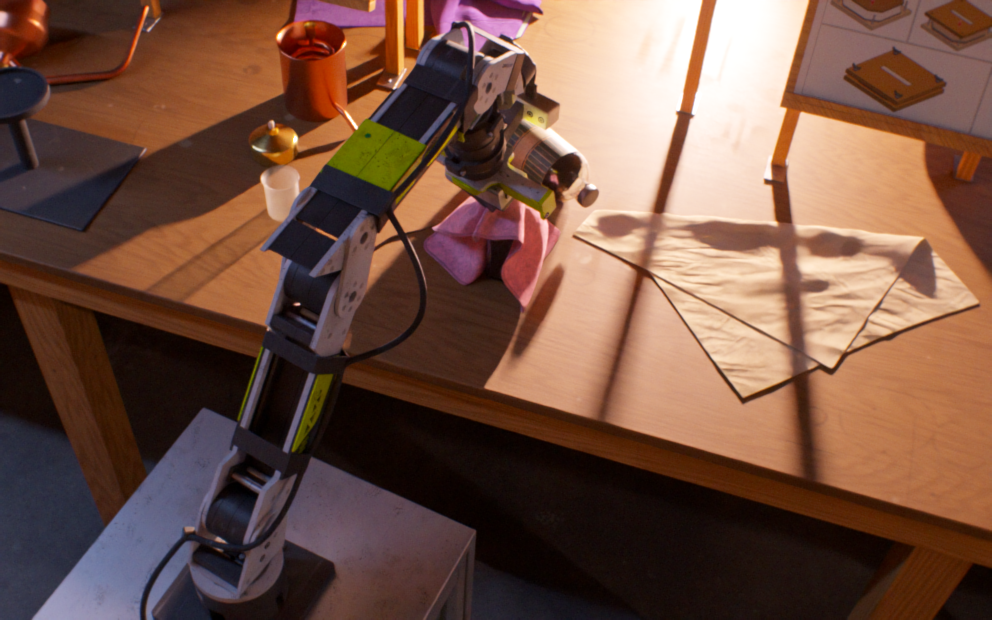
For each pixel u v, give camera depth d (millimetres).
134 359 2489
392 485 2311
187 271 1481
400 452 2363
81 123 1656
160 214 1545
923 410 1382
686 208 1590
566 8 1879
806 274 1507
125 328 2543
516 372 1397
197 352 2508
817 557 2241
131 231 1523
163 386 2446
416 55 1785
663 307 1472
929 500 1300
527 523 2267
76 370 1703
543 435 1425
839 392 1395
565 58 1794
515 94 1220
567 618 2140
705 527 2276
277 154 1592
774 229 1557
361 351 1408
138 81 1721
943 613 2171
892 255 1535
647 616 2149
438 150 1087
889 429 1362
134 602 1258
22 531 2211
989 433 1363
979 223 1594
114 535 1309
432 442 2381
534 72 1251
